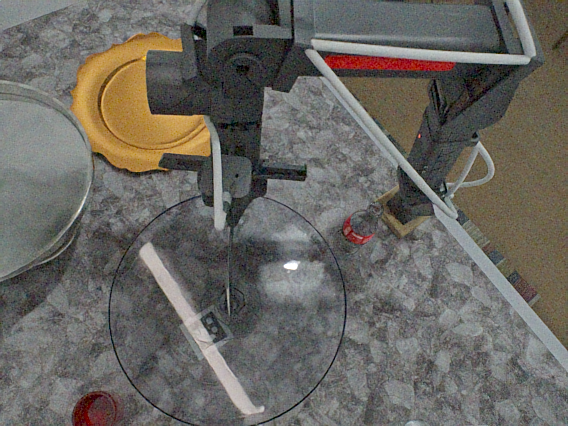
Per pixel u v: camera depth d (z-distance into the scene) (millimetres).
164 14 908
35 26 854
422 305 749
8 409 611
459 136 499
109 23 881
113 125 792
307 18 335
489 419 694
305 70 370
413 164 613
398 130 1985
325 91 890
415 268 773
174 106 401
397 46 351
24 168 578
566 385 732
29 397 620
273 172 490
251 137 441
